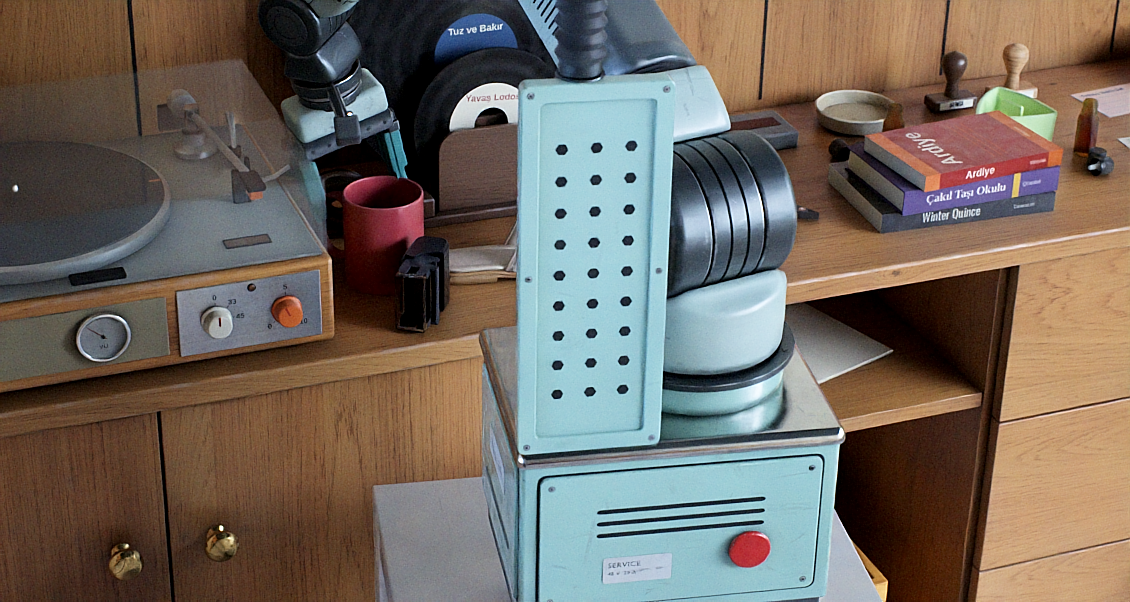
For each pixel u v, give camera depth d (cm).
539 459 165.9
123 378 205.2
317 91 211.4
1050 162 239.9
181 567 214.9
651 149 155.5
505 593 190.4
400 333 214.0
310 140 214.4
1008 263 234.8
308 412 212.2
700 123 170.0
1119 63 281.7
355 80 212.7
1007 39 275.5
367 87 215.2
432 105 231.4
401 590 190.5
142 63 234.8
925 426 260.7
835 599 190.7
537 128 152.8
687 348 168.4
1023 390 245.6
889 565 275.4
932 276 231.7
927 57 272.3
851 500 282.8
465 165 234.2
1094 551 261.7
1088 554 261.5
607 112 153.5
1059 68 279.7
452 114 232.8
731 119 257.2
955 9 270.5
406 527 199.1
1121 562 264.3
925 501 263.7
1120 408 252.5
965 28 272.4
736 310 167.9
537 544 169.8
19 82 230.8
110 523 209.7
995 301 240.9
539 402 163.7
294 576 220.4
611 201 156.9
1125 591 266.9
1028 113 259.7
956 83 265.2
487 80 232.5
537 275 158.4
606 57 171.1
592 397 164.4
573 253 158.3
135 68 234.7
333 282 223.2
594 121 153.7
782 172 168.1
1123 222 239.7
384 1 227.3
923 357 253.4
